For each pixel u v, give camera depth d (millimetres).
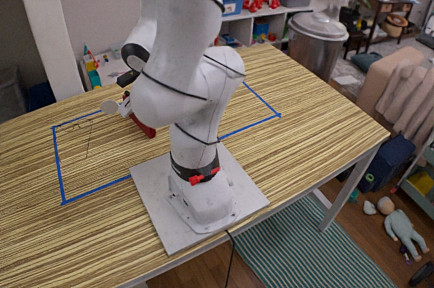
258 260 1417
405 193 1753
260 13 2179
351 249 1451
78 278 573
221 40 2446
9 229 638
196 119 585
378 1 2849
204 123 577
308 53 2115
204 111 567
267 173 830
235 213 702
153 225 693
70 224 674
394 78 1715
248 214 710
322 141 938
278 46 2571
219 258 1436
